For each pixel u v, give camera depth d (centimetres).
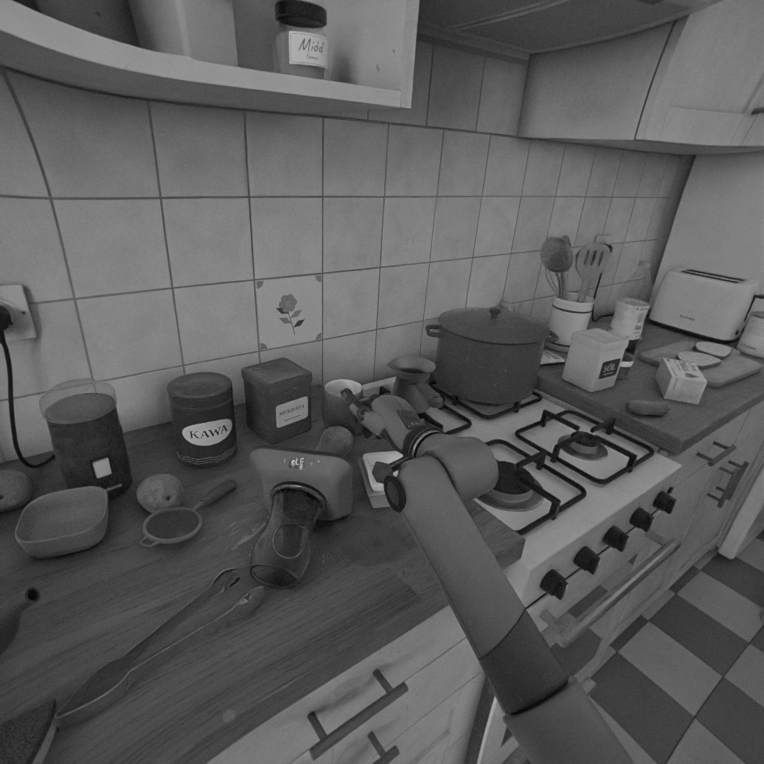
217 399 75.9
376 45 61.8
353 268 104.1
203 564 62.0
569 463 93.5
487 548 49.5
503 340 101.8
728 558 192.0
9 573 59.2
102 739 44.1
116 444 69.7
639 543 100.3
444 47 95.9
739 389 122.2
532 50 102.6
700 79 99.1
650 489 91.3
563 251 136.5
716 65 100.2
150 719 45.3
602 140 105.3
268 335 98.3
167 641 52.1
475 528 50.5
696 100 101.6
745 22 99.1
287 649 52.2
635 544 98.6
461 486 53.9
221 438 79.2
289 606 57.1
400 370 105.0
